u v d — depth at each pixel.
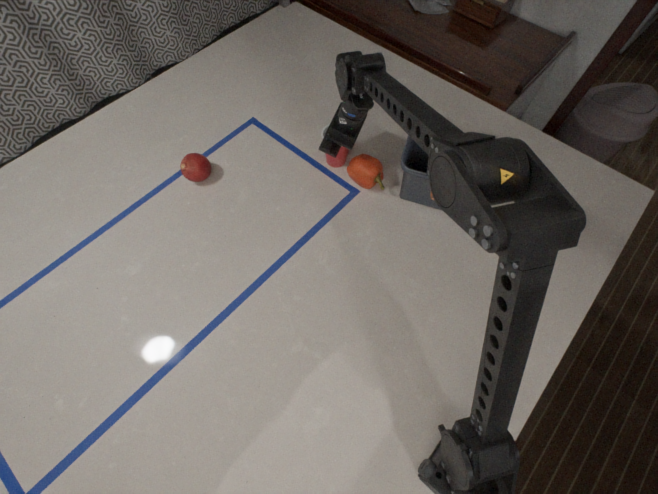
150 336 0.729
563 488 1.350
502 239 0.297
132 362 0.704
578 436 1.433
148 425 0.653
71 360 0.705
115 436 0.644
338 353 0.716
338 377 0.694
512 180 0.346
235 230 0.848
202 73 1.113
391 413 0.665
